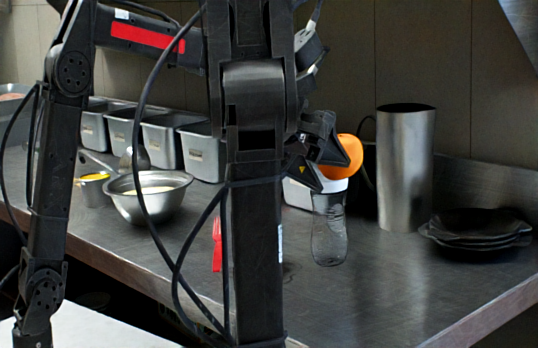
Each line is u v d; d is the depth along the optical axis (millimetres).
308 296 1191
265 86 708
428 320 1086
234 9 736
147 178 1689
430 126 1423
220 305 1181
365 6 1646
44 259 1115
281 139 721
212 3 720
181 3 2175
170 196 1546
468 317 1096
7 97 2779
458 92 1492
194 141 1888
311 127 1003
